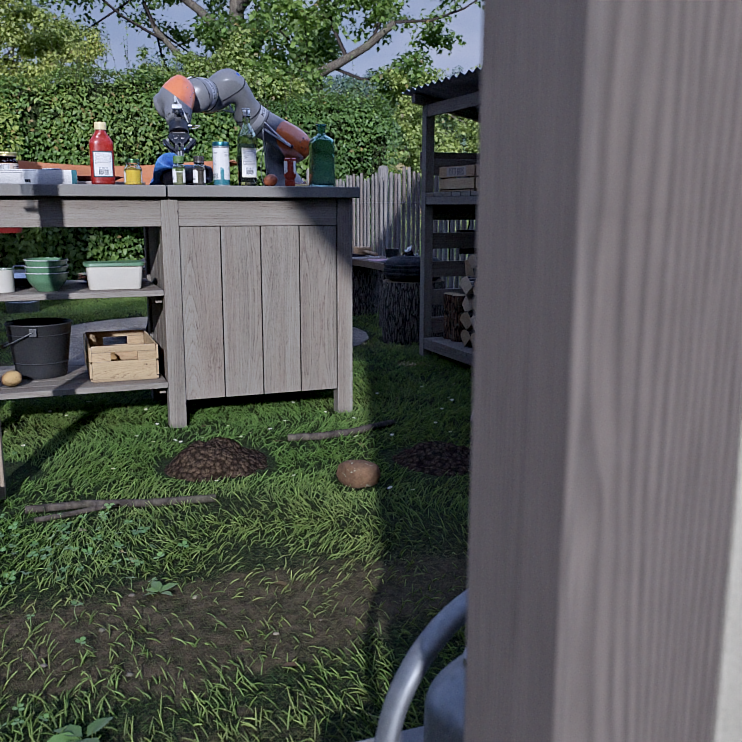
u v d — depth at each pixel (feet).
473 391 1.529
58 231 25.353
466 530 6.938
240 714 4.419
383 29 54.291
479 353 1.496
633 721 1.392
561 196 1.230
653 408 1.289
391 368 13.578
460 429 10.016
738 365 1.334
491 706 1.545
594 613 1.320
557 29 1.212
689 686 1.423
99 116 25.035
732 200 1.271
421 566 6.242
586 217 1.191
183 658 4.965
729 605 1.432
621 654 1.356
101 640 5.169
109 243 25.907
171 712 4.435
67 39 44.043
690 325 1.286
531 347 1.334
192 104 10.891
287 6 48.322
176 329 9.905
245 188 9.798
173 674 4.795
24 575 6.077
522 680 1.432
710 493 1.361
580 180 1.187
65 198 9.238
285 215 10.139
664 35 1.178
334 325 10.623
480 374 1.498
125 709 4.461
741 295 1.310
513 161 1.347
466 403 11.221
